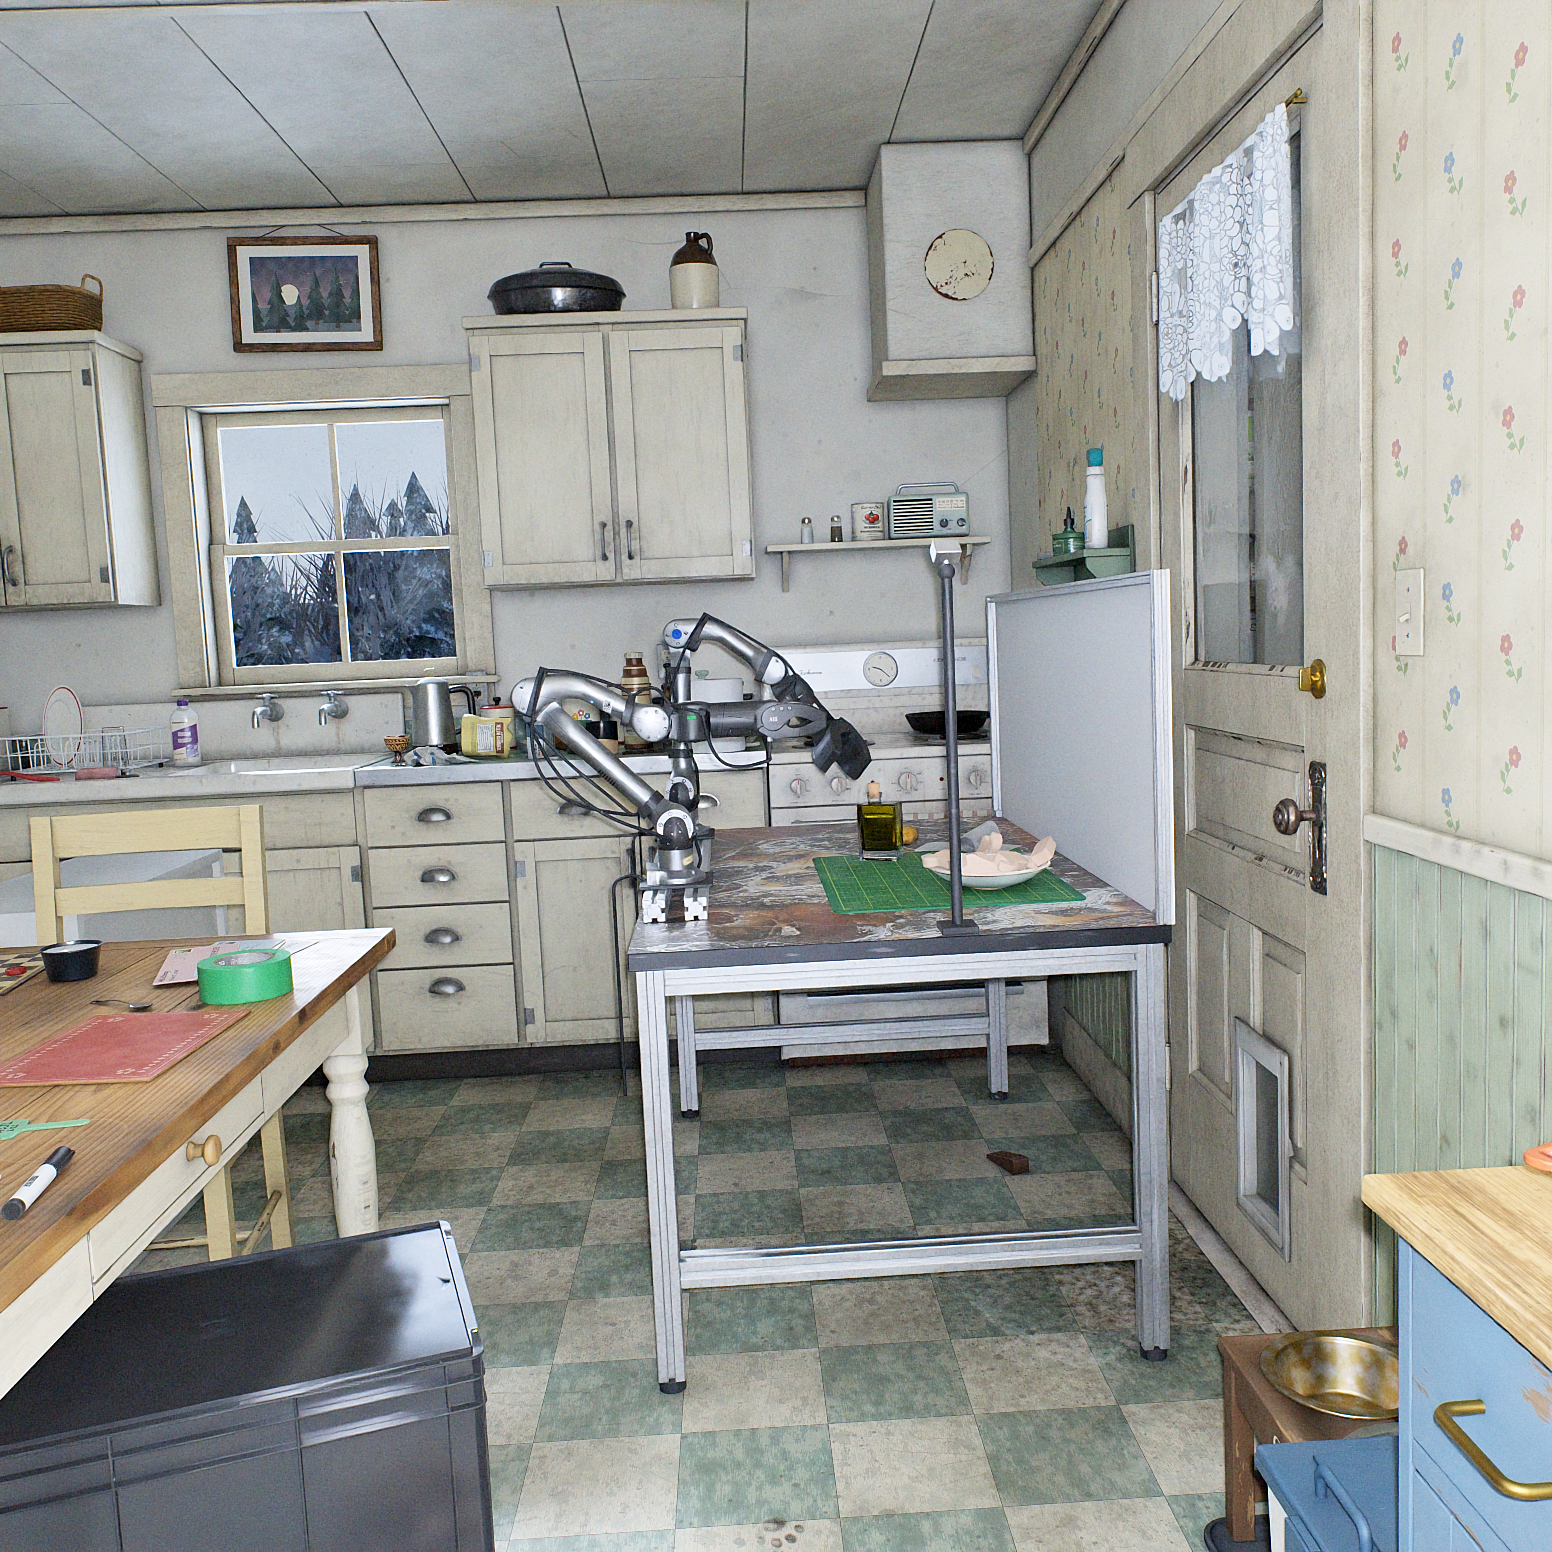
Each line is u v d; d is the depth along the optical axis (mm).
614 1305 2543
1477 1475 931
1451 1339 957
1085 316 3334
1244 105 2302
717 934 2263
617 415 3951
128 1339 1637
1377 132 1841
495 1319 2510
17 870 3732
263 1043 1708
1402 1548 1049
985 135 3797
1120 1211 2850
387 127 3552
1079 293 3379
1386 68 1808
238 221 4143
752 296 4246
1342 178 1908
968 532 4219
